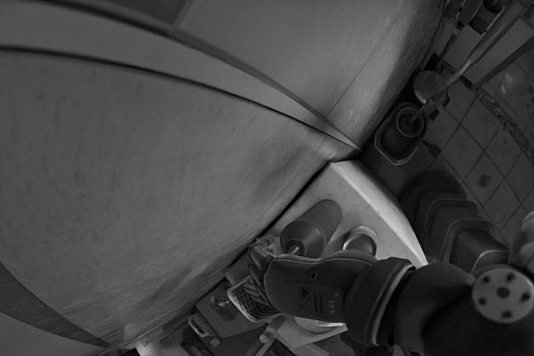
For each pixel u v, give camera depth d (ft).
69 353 0.797
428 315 0.166
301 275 0.434
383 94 1.595
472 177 2.634
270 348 5.822
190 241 0.749
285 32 0.334
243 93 0.372
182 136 0.339
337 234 1.450
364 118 1.667
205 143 0.400
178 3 0.172
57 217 0.210
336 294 0.352
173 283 1.110
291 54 0.401
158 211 0.445
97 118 0.189
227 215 0.826
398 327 0.207
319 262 0.431
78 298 0.391
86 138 0.192
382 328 0.220
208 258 1.207
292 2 0.275
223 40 0.268
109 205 0.303
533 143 1.372
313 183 1.550
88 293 0.423
